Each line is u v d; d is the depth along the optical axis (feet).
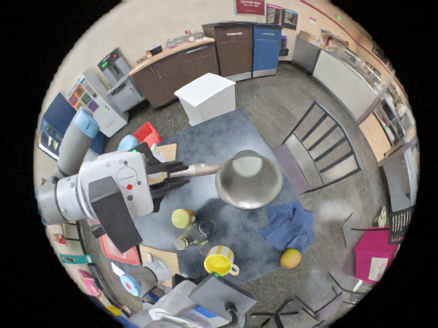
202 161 1.614
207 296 0.227
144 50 3.129
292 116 4.725
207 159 1.618
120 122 5.184
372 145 3.697
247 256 1.122
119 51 2.180
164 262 1.077
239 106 5.136
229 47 3.770
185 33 3.152
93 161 0.268
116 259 1.002
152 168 0.482
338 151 3.897
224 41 3.448
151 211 0.493
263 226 1.244
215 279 0.281
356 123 4.292
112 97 3.502
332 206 3.155
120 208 0.219
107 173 0.304
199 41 3.092
